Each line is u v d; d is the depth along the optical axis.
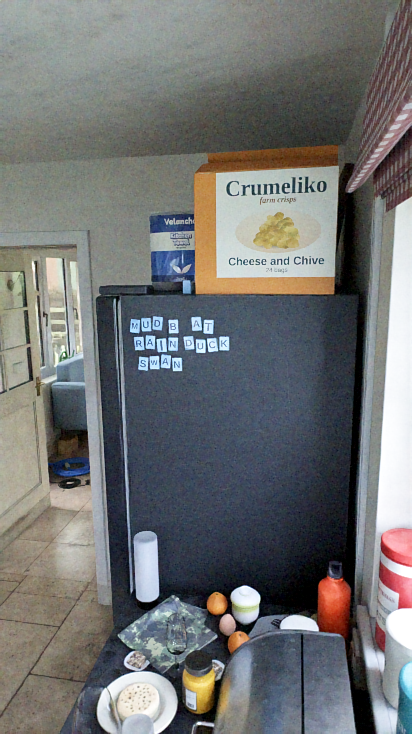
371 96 0.884
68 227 2.398
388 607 0.988
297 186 1.210
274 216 1.236
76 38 1.103
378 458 1.064
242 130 1.856
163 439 1.402
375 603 1.112
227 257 1.284
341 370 1.271
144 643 1.246
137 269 2.375
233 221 1.262
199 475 1.403
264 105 1.573
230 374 1.328
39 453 3.740
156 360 1.353
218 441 1.372
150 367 1.361
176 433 1.391
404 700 0.758
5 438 3.313
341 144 2.086
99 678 1.148
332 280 1.233
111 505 1.476
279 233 1.241
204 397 1.355
